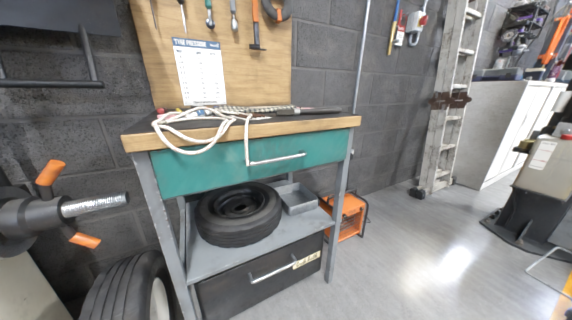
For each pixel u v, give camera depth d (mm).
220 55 834
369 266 1076
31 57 606
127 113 766
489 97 1725
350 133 682
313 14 996
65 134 701
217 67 844
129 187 857
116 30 616
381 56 1319
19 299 540
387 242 1247
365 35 1160
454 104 1763
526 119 1902
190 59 787
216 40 810
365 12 1120
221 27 804
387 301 898
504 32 1955
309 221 830
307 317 833
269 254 756
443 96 1563
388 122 1607
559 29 2045
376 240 1263
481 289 954
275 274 816
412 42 1428
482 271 1049
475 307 875
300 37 1001
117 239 904
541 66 2301
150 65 735
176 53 759
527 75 1789
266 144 520
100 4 583
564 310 864
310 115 622
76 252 842
